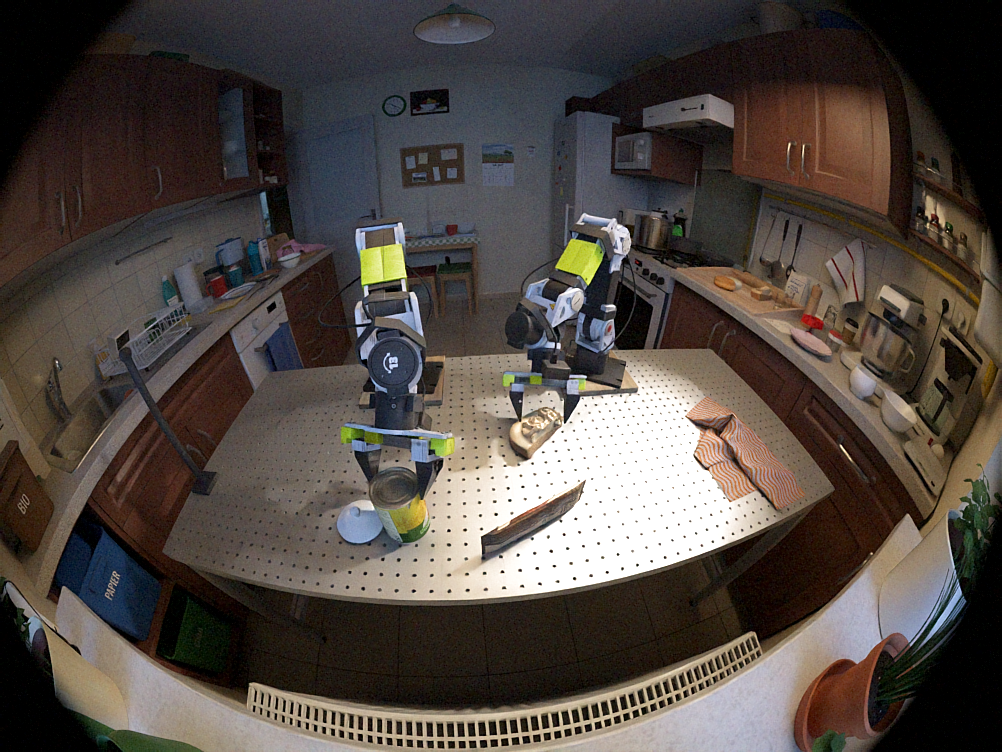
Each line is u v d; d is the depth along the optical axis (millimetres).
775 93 485
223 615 698
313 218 2463
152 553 455
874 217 353
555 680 734
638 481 527
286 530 447
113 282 639
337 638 834
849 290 626
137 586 368
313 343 1710
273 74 1271
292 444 620
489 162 2537
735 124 773
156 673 102
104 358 593
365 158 2198
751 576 759
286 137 1966
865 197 343
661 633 810
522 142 2431
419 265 3105
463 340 2592
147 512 481
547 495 519
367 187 2362
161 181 575
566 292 546
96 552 271
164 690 92
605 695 282
